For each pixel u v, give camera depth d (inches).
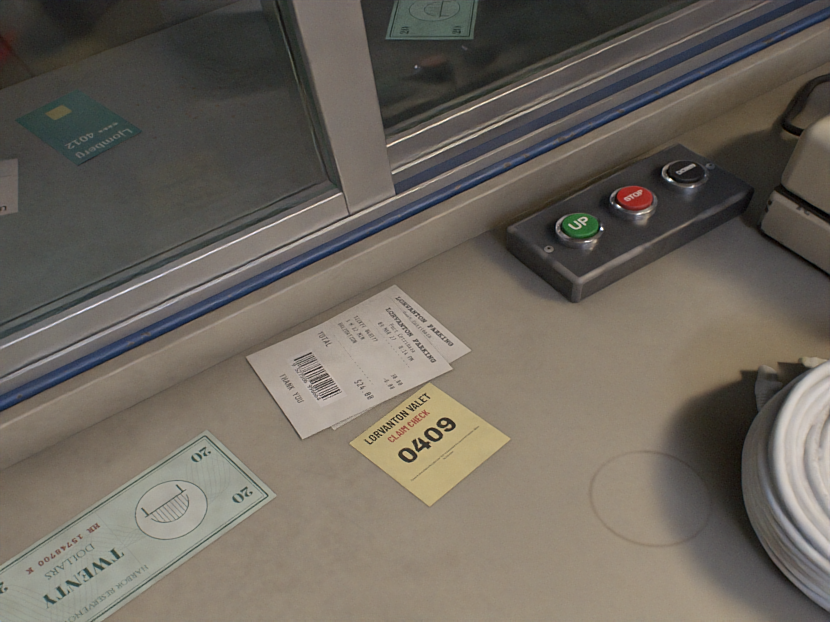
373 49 25.58
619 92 22.71
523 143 21.95
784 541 15.34
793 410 16.40
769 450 16.15
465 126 21.73
